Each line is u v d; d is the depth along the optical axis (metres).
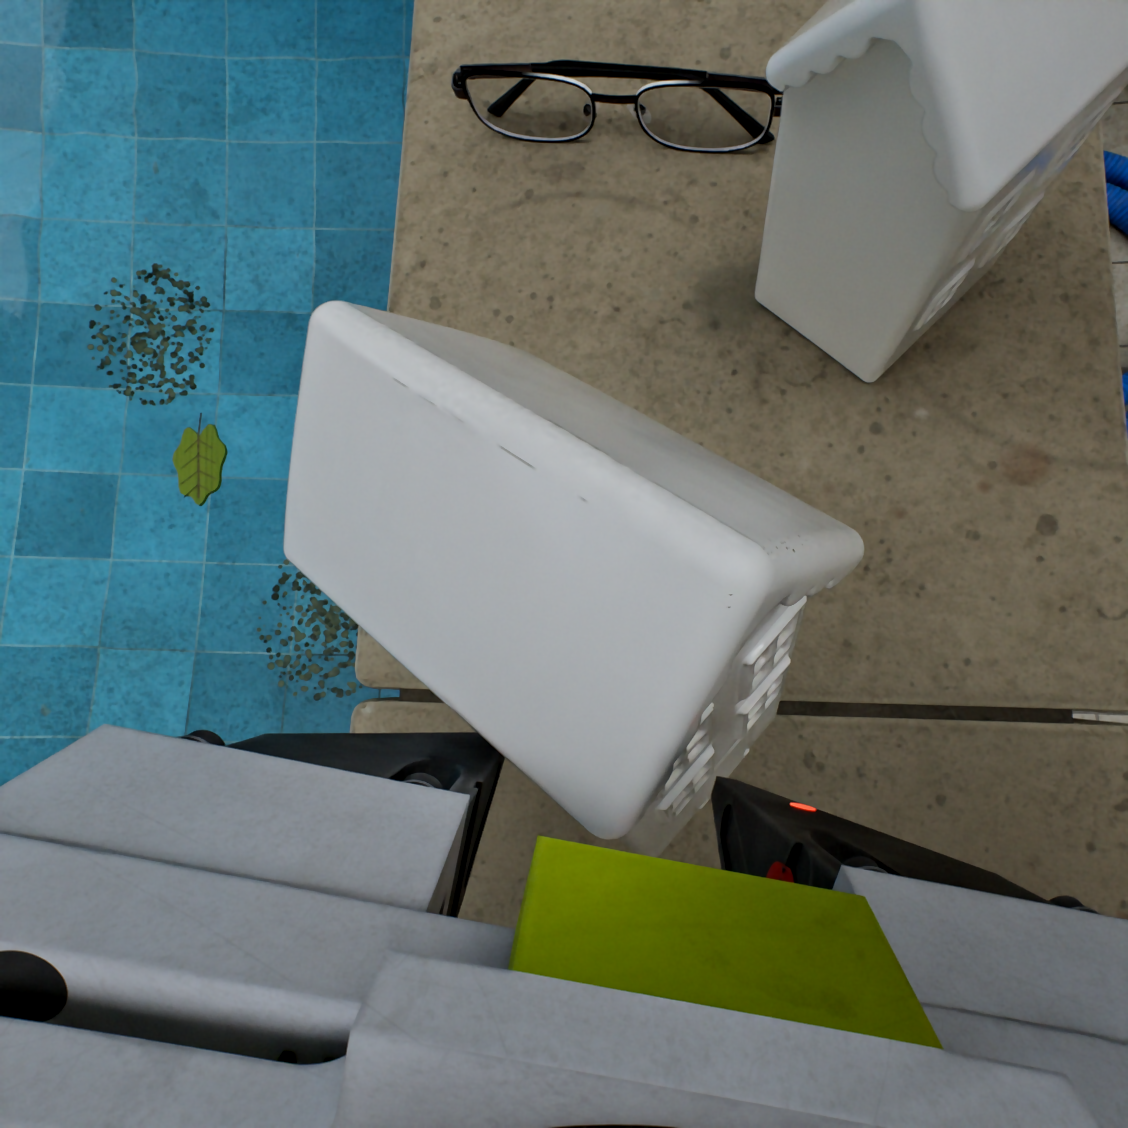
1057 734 0.242
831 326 0.252
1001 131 0.149
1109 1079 0.057
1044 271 0.267
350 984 0.051
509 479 0.089
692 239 0.288
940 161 0.153
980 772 0.242
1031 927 0.077
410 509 0.102
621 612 0.083
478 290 0.297
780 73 0.166
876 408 0.267
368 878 0.063
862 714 0.255
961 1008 0.063
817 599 0.258
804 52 0.157
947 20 0.132
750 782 0.251
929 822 0.241
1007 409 0.261
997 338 0.266
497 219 0.302
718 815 0.138
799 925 0.053
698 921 0.051
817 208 0.206
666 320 0.284
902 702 0.252
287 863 0.063
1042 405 0.259
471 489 0.093
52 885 0.054
